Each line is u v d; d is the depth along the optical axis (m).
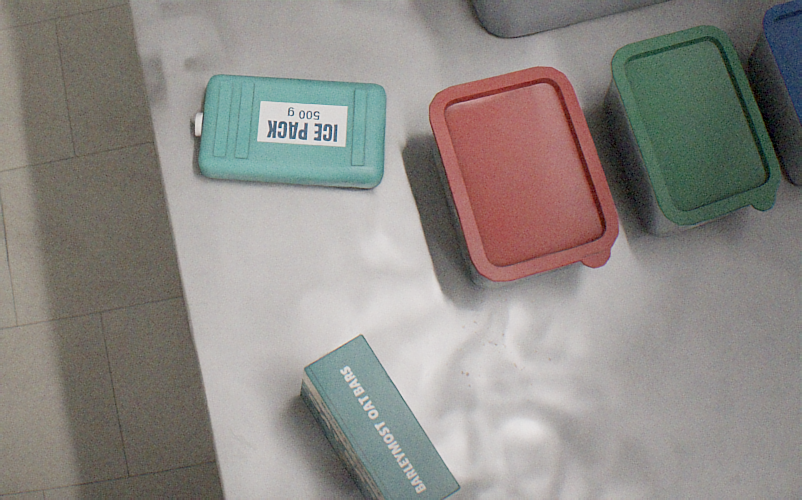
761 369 0.818
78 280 1.851
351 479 0.825
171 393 1.735
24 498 1.659
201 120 0.975
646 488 0.782
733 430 0.794
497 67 1.002
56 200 1.931
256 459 0.842
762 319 0.842
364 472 0.729
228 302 0.915
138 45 1.052
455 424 0.839
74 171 1.957
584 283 0.887
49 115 2.018
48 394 1.751
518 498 0.797
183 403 1.724
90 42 2.089
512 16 0.974
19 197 1.940
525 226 0.845
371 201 0.949
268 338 0.895
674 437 0.802
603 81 0.983
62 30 2.108
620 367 0.843
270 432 0.853
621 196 0.923
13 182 1.956
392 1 1.049
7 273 1.868
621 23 1.012
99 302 1.828
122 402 1.734
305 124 0.956
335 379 0.746
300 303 0.908
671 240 0.895
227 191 0.967
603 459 0.803
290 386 0.872
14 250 1.889
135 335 1.792
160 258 1.859
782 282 0.856
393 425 0.724
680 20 1.006
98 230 1.895
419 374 0.865
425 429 0.840
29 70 2.070
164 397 1.732
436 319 0.888
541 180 0.864
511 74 0.907
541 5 0.961
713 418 0.804
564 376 0.847
